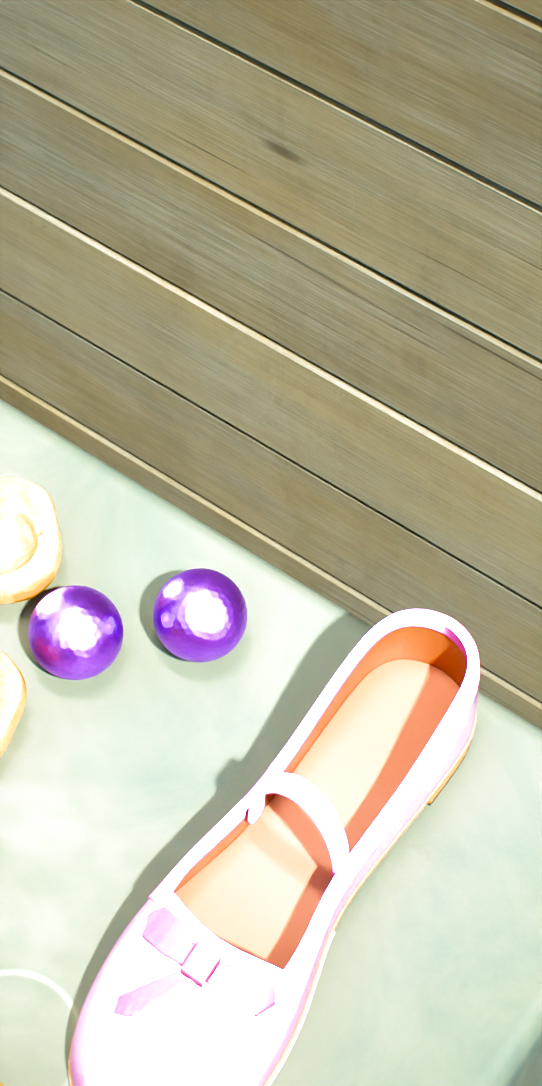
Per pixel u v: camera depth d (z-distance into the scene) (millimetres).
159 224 1297
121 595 952
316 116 1119
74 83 1242
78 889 872
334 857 831
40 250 1415
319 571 1507
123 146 1258
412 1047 834
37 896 871
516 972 852
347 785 881
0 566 942
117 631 908
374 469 1349
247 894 860
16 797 896
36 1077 828
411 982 849
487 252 1112
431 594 1427
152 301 1370
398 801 849
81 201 1336
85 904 868
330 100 1105
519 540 1301
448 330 1186
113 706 920
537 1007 844
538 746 909
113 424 1542
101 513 978
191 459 1504
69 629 896
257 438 1416
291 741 865
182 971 807
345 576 1487
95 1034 811
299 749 871
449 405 1242
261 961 810
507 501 1277
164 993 807
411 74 1044
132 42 1175
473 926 863
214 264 1291
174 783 899
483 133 1042
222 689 925
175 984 808
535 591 1334
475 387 1211
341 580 1495
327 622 944
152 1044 802
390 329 1222
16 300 1495
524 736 912
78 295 1427
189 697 923
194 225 1273
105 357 1472
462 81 1024
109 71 1210
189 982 809
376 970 852
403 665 913
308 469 1403
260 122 1154
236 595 912
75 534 971
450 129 1056
